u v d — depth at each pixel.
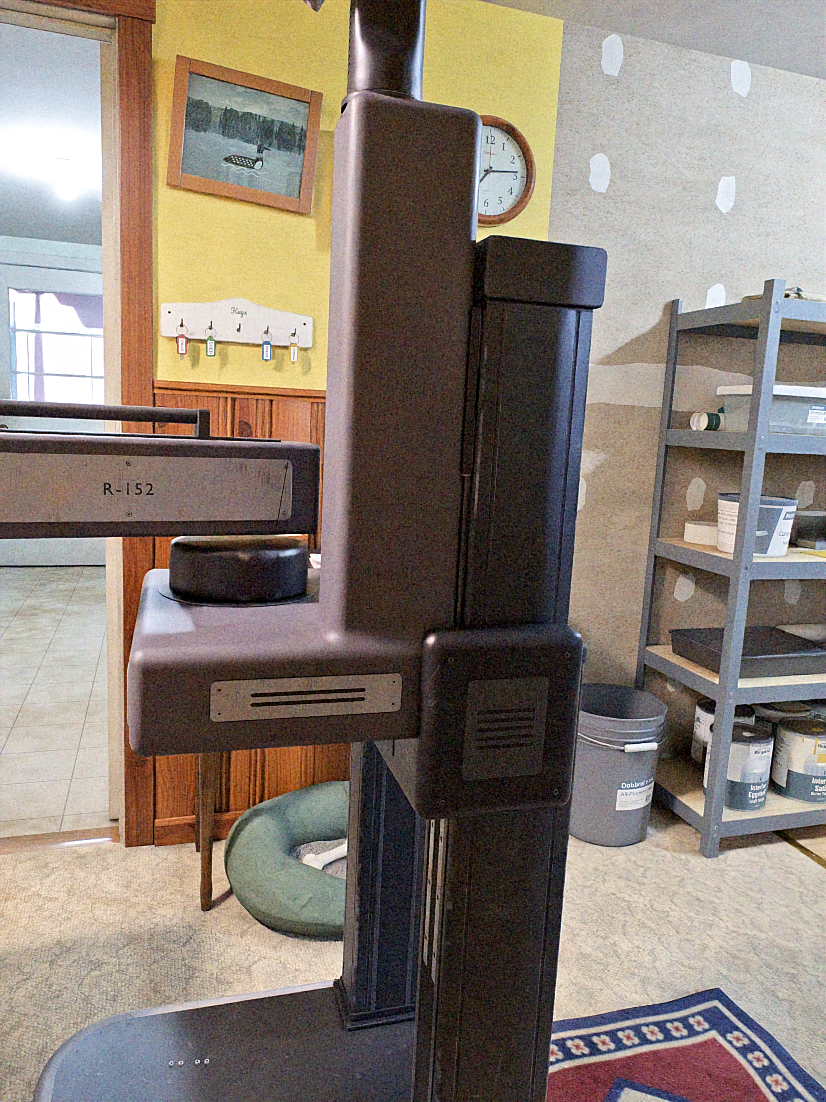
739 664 2.052
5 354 5.178
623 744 2.098
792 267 2.373
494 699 0.689
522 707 0.698
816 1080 1.408
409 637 0.682
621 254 2.198
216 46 1.809
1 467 0.689
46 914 1.756
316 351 1.990
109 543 2.032
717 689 2.089
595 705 2.369
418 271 0.635
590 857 2.105
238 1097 1.002
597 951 1.726
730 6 1.935
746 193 2.284
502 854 0.743
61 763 2.496
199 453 0.761
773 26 2.019
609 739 2.096
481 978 0.759
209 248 1.875
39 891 1.837
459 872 0.733
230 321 1.903
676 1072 1.402
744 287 2.334
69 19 1.750
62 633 3.907
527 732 0.704
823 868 2.109
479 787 0.701
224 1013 1.141
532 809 0.727
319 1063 1.061
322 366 2.001
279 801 2.007
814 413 2.062
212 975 1.592
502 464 0.689
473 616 0.705
